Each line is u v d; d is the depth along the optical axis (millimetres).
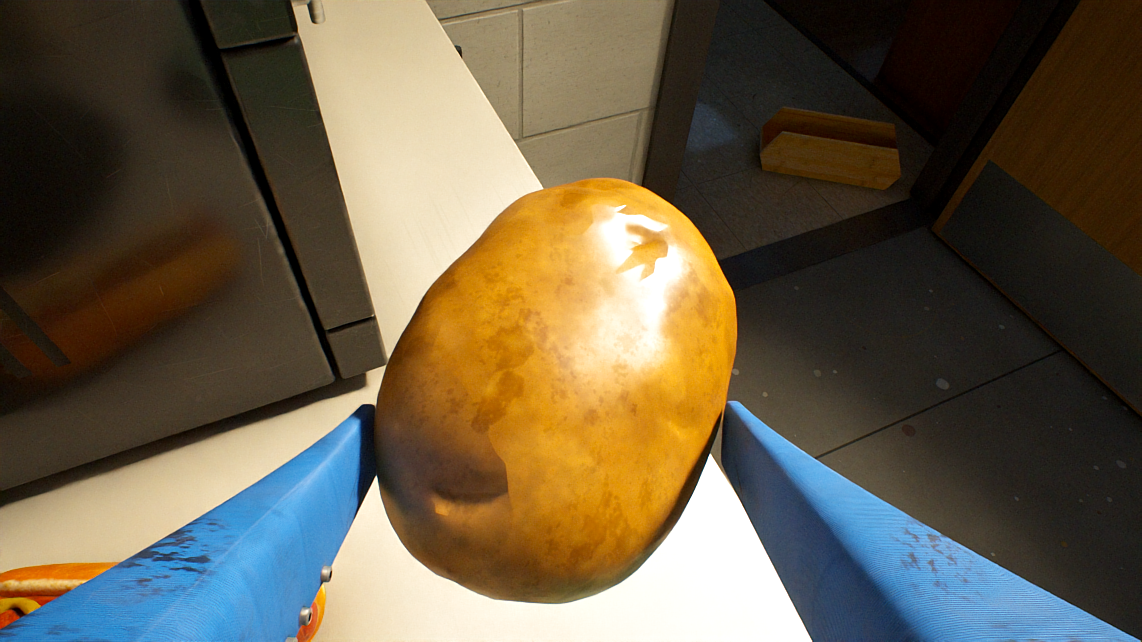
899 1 2554
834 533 97
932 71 2057
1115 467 1430
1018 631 74
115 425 359
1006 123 1539
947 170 1760
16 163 241
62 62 224
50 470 364
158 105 247
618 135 1104
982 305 1681
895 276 1726
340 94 600
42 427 339
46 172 248
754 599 358
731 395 1497
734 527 381
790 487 113
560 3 885
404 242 499
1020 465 1424
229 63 246
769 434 132
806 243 1778
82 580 308
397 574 359
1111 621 1243
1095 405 1520
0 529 364
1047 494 1387
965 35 1928
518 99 970
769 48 2326
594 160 1124
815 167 1906
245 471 389
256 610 89
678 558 370
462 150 562
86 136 244
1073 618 76
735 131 2049
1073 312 1549
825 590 97
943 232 1784
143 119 248
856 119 1892
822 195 1895
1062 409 1510
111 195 265
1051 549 1319
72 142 244
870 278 1719
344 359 396
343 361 397
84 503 374
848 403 1497
